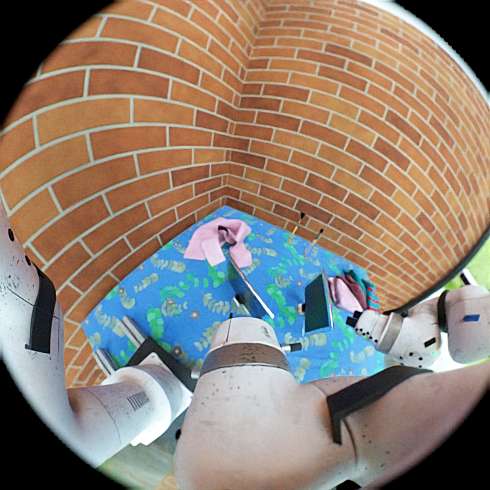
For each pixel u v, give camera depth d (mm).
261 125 425
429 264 333
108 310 173
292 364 210
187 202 470
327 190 494
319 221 602
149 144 207
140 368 85
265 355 61
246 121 432
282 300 348
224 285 347
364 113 219
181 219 480
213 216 604
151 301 247
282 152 475
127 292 233
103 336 122
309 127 361
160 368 119
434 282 331
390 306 667
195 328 238
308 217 617
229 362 54
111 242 216
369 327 125
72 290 101
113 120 88
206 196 574
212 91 241
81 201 107
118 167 164
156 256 353
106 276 214
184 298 285
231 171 632
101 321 143
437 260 282
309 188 527
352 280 394
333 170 429
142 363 116
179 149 303
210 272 369
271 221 731
